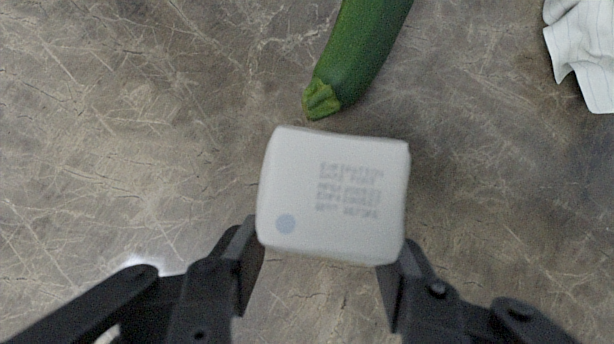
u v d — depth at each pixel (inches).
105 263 7.37
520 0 8.17
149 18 8.28
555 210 7.38
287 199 3.37
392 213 3.33
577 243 7.26
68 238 7.47
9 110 7.97
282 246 3.39
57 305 7.25
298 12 8.23
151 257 7.38
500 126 7.70
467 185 7.50
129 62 8.10
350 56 6.49
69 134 7.85
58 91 8.02
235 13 8.26
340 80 6.53
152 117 7.88
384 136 7.71
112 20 8.28
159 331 3.31
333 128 7.76
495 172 7.53
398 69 7.95
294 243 3.34
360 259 3.44
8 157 7.79
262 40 8.13
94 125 7.87
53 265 7.39
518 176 7.51
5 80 8.09
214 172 7.65
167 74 8.04
